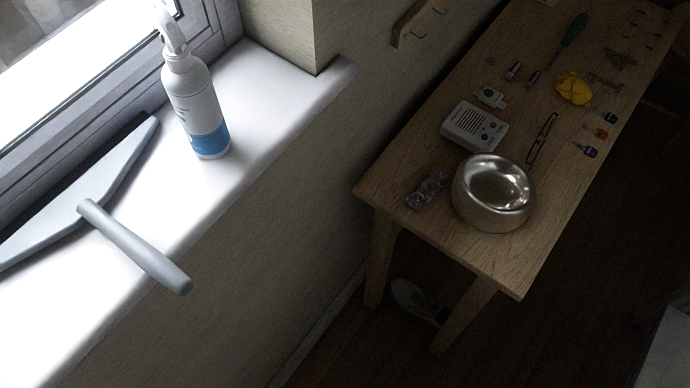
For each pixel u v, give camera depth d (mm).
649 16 1188
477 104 1058
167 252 523
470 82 1087
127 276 509
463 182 883
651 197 1843
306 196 856
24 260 516
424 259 1721
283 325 1200
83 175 544
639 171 1897
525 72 1101
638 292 1670
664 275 1699
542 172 979
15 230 520
